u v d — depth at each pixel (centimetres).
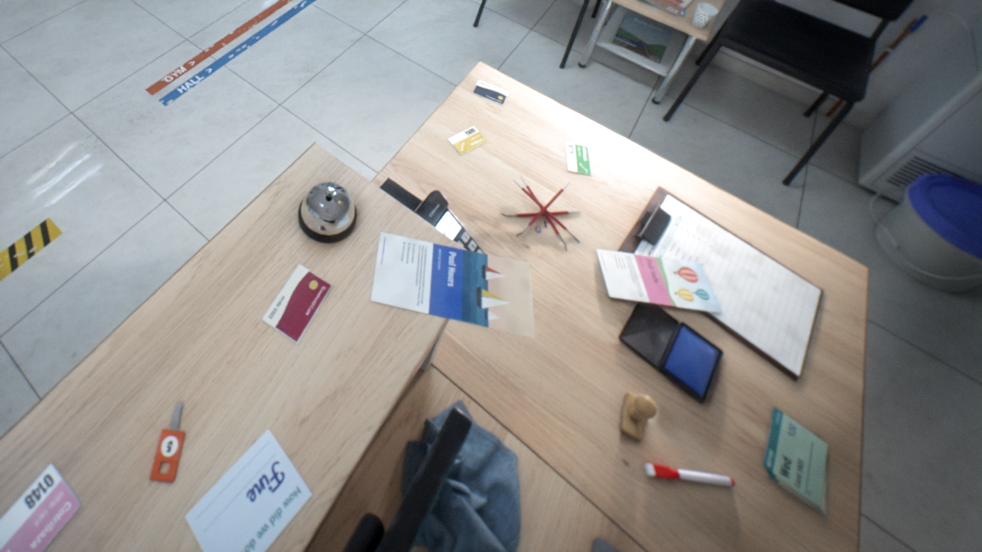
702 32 223.8
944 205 191.4
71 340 166.6
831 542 85.5
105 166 213.0
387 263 78.3
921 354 177.3
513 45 277.9
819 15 238.2
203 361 67.8
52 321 170.3
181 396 64.9
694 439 94.0
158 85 245.9
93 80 246.1
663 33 265.9
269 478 59.6
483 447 90.4
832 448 94.4
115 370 66.6
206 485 59.0
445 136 139.9
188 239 192.6
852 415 98.3
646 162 136.7
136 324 70.6
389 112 241.0
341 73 257.3
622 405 97.0
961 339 181.6
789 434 95.2
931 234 186.3
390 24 285.4
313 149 92.6
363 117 238.2
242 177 212.6
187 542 55.7
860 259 200.2
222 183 210.2
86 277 180.8
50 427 62.1
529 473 89.2
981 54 190.5
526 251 117.6
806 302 112.1
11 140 219.7
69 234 191.6
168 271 183.8
